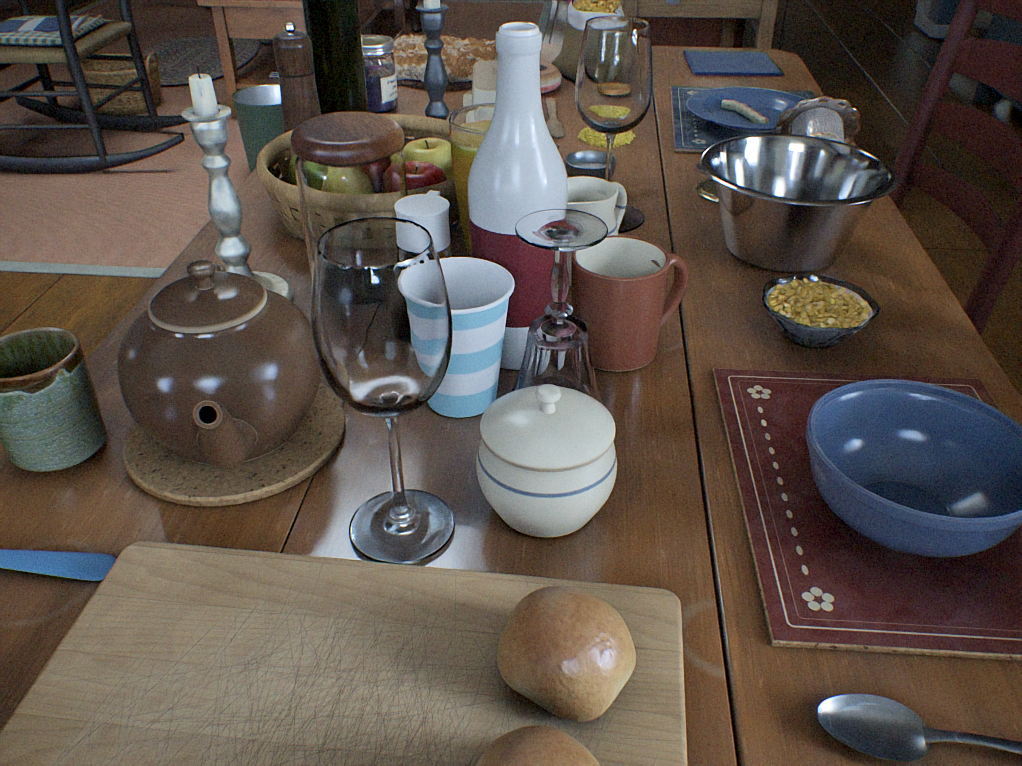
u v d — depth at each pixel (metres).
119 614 0.538
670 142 1.276
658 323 0.781
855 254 0.985
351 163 0.769
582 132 1.295
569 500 0.584
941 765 0.482
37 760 0.460
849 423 0.658
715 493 0.660
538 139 0.692
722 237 1.019
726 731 0.498
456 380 0.709
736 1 2.629
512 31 0.652
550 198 0.706
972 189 1.431
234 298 0.631
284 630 0.528
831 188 1.002
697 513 0.642
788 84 1.510
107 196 2.987
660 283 0.752
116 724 0.477
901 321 0.867
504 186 0.694
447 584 0.557
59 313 2.362
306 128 0.796
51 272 2.544
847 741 0.488
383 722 0.477
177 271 0.950
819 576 0.587
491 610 0.540
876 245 1.004
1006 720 0.505
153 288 0.919
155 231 2.764
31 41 2.963
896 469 0.657
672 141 1.279
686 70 1.577
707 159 0.951
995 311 2.372
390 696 0.490
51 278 2.523
